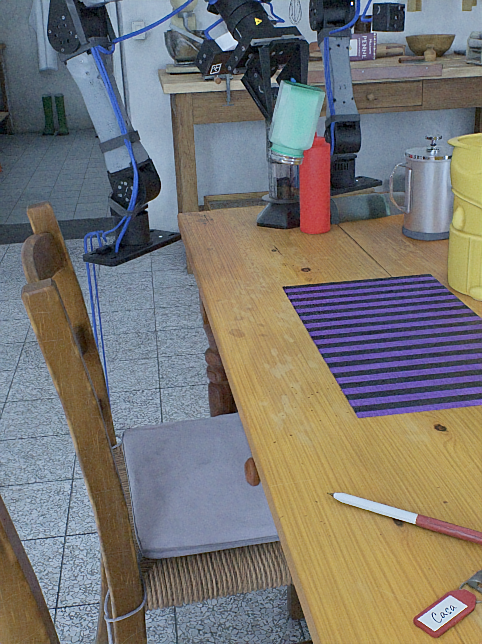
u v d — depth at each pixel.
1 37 7.776
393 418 0.824
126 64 4.090
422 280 1.203
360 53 3.757
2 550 0.611
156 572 1.098
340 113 1.697
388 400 0.856
